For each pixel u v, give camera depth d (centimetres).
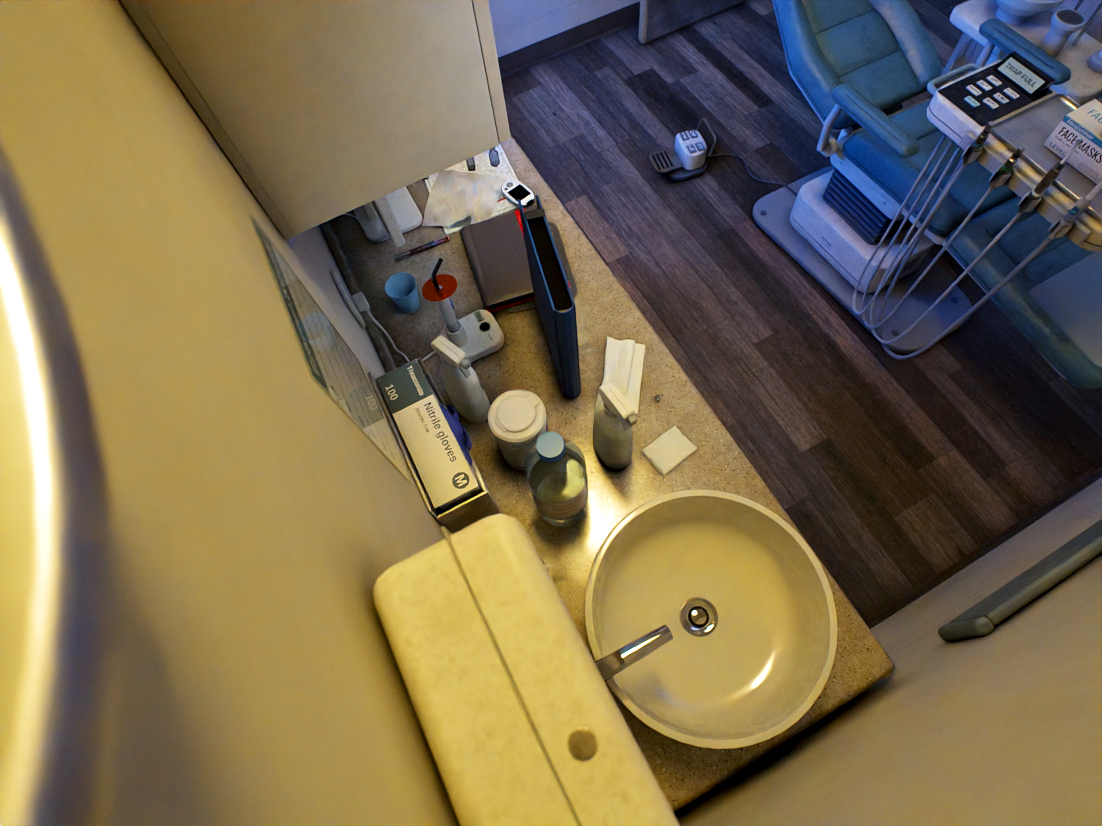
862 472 210.0
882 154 187.0
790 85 295.3
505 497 121.7
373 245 152.7
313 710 23.0
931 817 53.5
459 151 79.2
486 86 73.3
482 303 142.4
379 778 25.6
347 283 136.8
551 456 91.5
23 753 6.1
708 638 105.4
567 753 31.2
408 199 156.7
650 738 101.4
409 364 96.0
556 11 299.4
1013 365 222.6
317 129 67.4
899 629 150.8
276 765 18.8
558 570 114.7
